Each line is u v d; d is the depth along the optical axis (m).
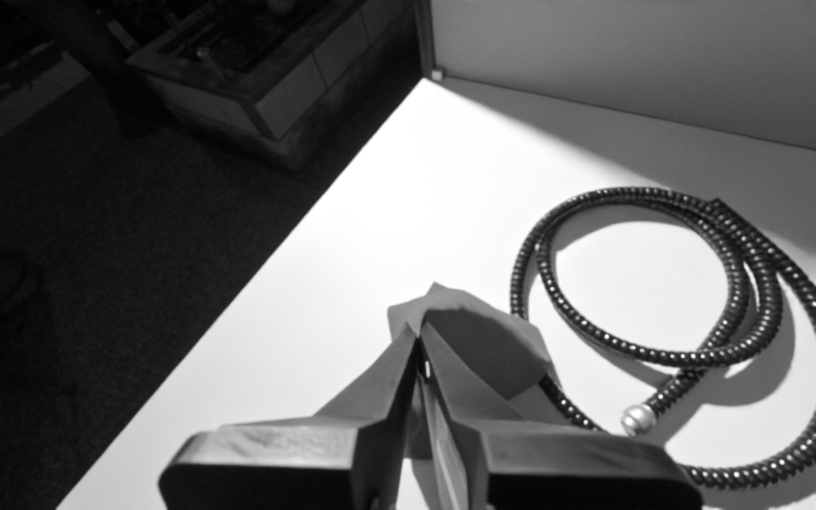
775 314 0.278
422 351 0.105
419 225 0.418
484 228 0.398
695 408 0.273
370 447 0.055
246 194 1.618
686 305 0.314
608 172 0.408
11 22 3.881
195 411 0.347
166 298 1.378
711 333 0.290
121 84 2.499
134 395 1.180
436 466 0.089
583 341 0.314
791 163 0.370
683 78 0.387
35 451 1.140
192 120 1.826
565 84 0.468
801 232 0.330
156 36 2.651
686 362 0.266
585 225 0.376
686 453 0.260
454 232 0.403
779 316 0.277
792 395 0.266
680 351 0.274
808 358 0.277
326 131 1.698
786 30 0.312
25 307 1.496
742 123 0.391
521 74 0.492
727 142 0.399
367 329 0.359
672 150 0.407
